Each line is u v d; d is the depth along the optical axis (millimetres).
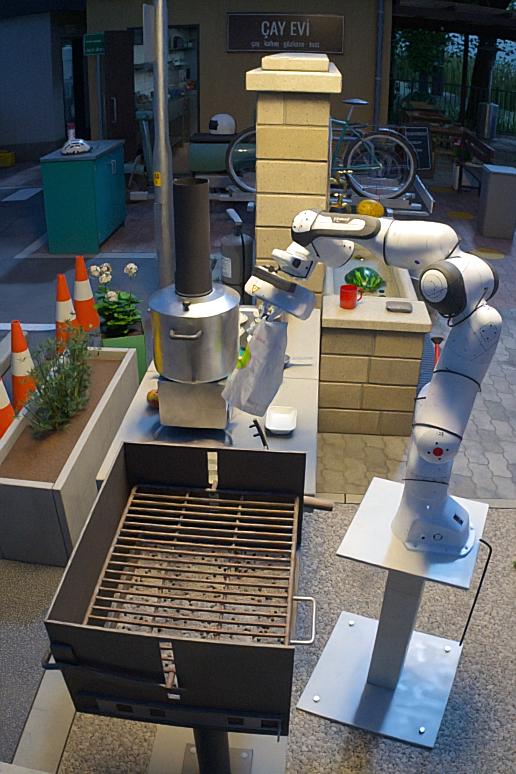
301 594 2342
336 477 2958
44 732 1773
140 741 1778
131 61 7807
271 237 2791
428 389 1535
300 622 2224
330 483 2919
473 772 1667
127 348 3163
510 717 1832
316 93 2469
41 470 2386
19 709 1838
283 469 1412
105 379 2997
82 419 2700
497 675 1986
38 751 1710
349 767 1712
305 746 1781
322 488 2888
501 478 2942
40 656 2038
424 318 2952
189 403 1879
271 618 1311
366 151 7139
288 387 2208
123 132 7959
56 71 9613
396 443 3194
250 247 4021
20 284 5060
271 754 1750
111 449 1883
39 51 9261
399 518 1632
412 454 1557
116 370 3074
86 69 10940
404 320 2926
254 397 1789
